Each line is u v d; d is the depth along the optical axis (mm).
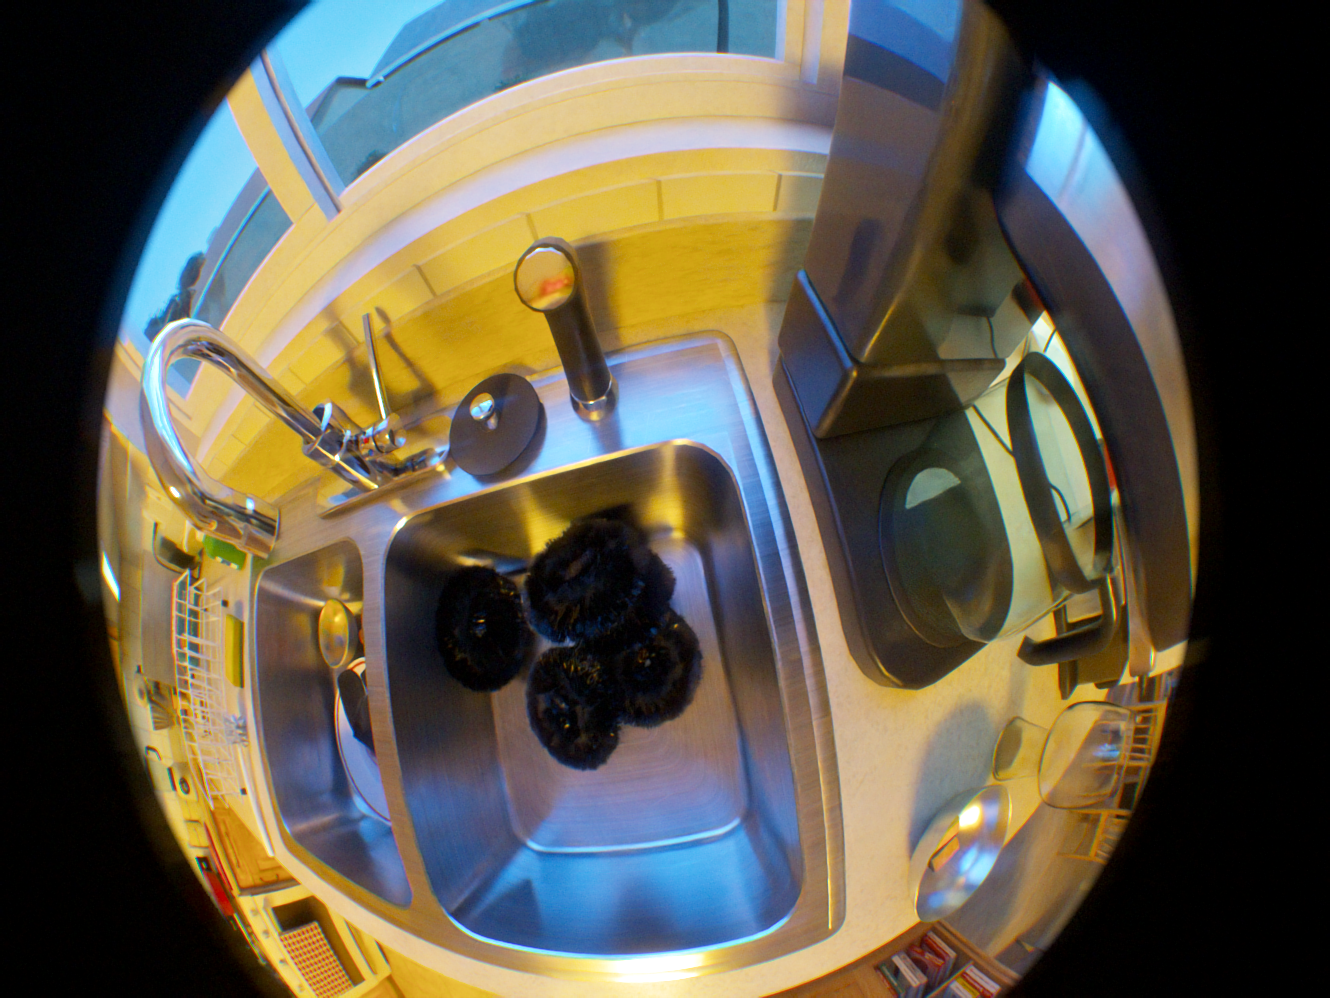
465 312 272
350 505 306
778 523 267
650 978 154
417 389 332
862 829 187
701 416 301
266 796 197
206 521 56
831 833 189
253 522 86
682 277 298
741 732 379
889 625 199
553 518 374
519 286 166
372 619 273
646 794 376
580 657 372
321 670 415
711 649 424
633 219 246
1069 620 167
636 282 295
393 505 307
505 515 345
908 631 195
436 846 226
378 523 303
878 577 209
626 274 285
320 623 427
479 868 264
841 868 175
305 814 242
